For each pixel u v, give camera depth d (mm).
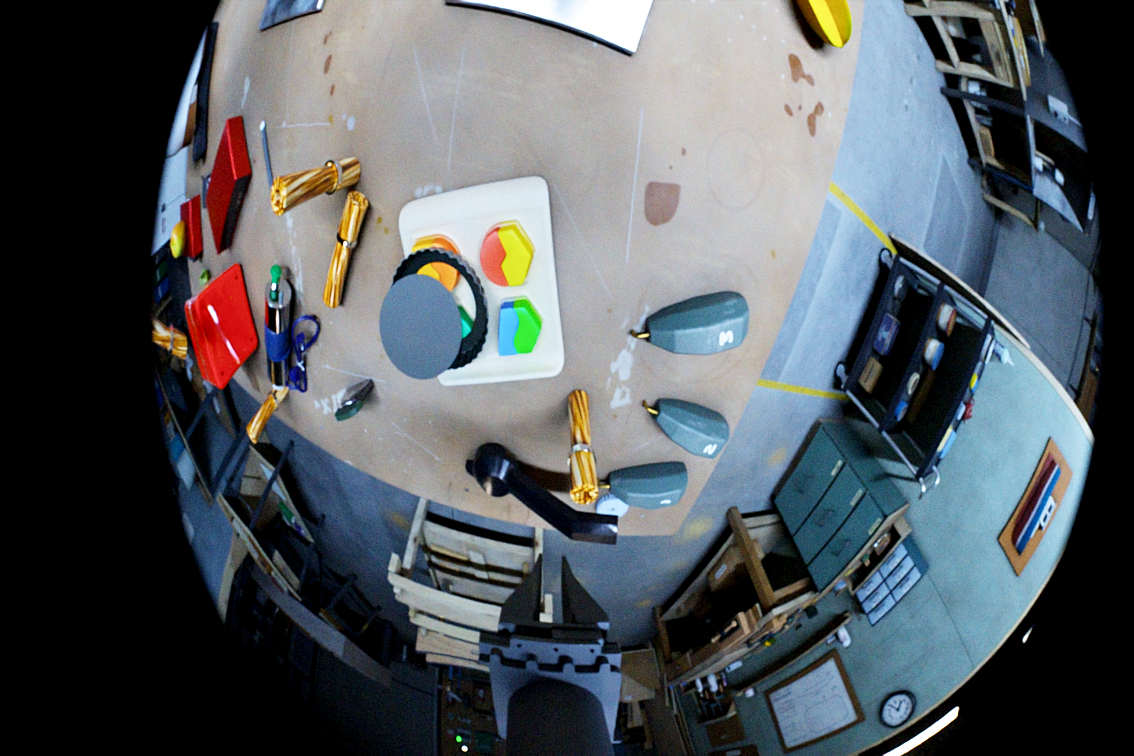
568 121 277
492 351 339
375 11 174
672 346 344
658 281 355
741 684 1805
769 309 400
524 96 259
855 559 1140
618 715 2770
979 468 714
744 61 278
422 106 237
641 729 2786
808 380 1644
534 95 261
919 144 1214
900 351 1512
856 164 1199
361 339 305
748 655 1829
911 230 1432
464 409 370
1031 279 1118
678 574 2269
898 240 1330
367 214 258
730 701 1778
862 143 1162
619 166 302
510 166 281
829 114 312
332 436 345
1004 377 661
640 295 357
